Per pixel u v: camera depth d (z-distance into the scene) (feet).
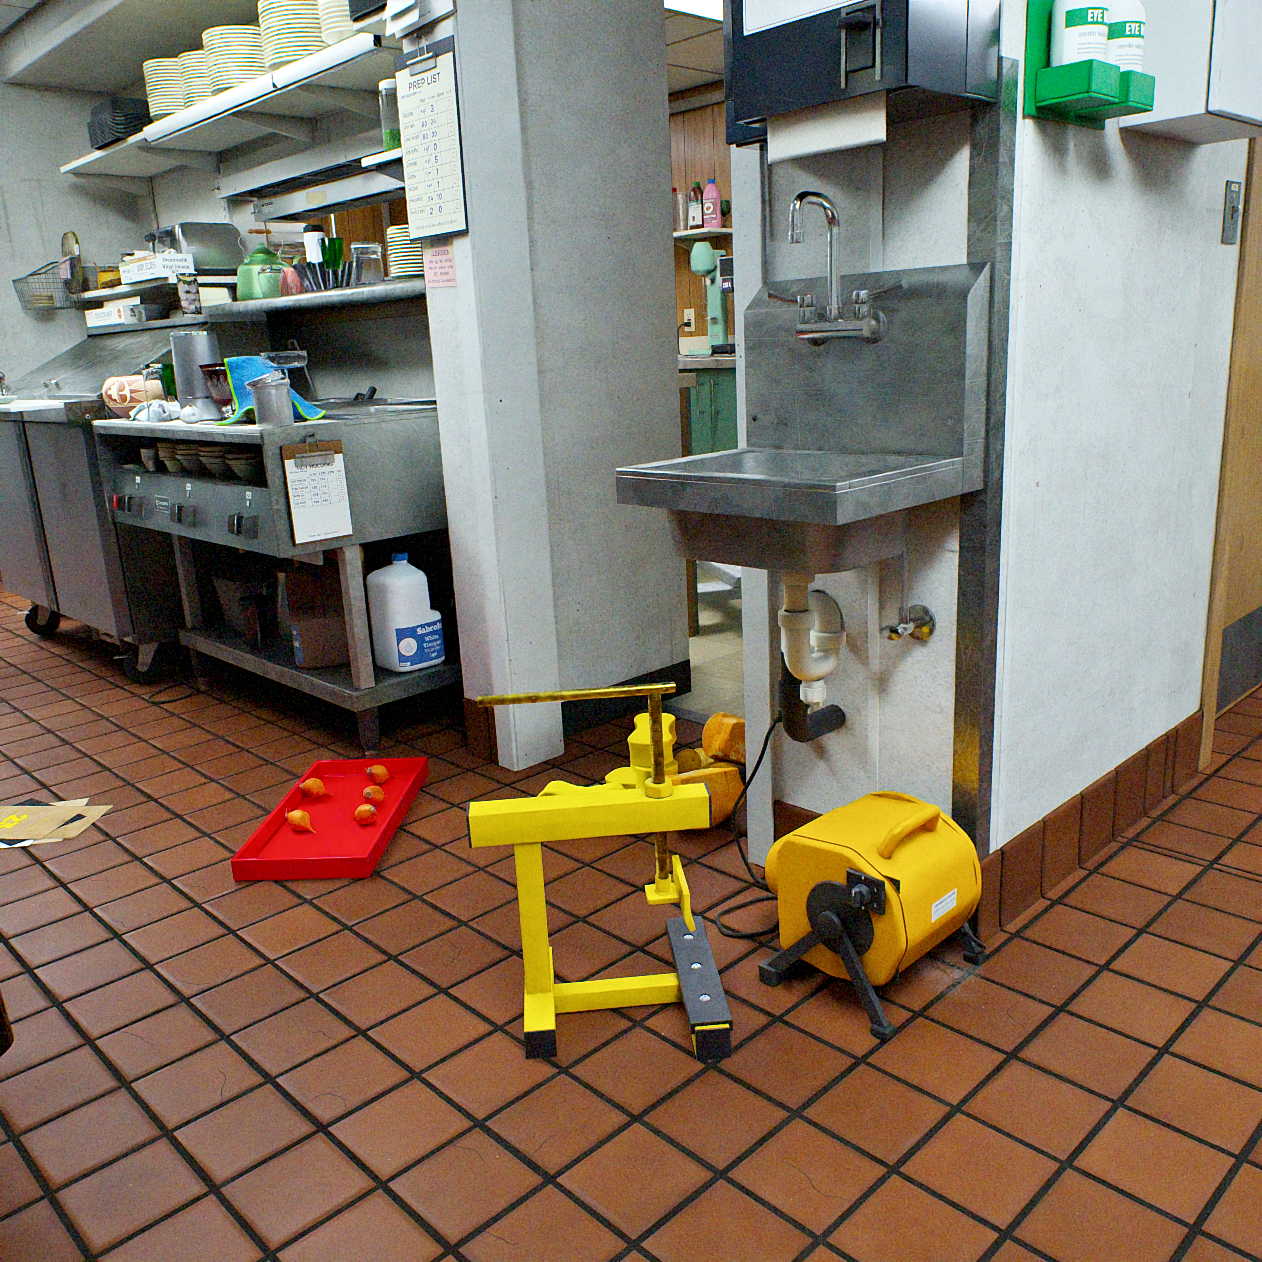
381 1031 5.639
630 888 6.966
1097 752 6.955
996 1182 4.441
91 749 10.005
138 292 13.798
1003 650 5.861
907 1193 4.409
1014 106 5.100
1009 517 5.673
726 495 5.071
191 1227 4.427
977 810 5.922
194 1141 4.914
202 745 9.958
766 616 6.655
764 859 7.115
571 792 7.791
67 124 14.553
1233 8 5.444
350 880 7.268
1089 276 5.891
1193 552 7.588
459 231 7.928
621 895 6.886
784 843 5.676
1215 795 7.855
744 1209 4.371
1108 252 6.003
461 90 7.668
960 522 5.621
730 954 6.168
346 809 8.336
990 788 5.989
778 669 6.729
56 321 14.821
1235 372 7.506
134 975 6.273
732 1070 5.198
